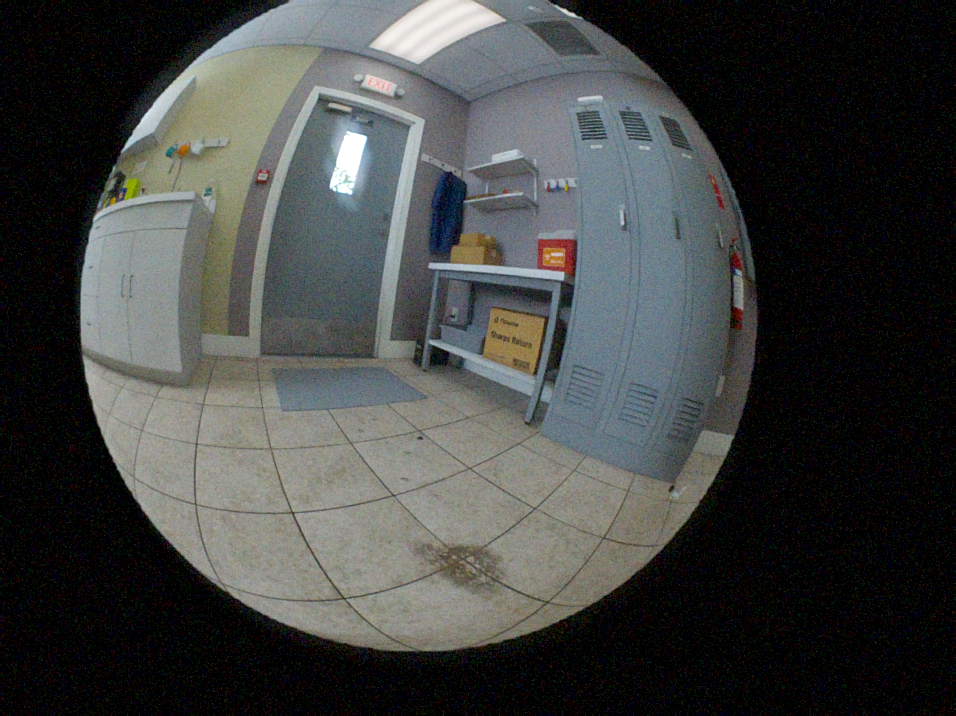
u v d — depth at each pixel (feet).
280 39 2.299
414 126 6.140
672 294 1.941
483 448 3.138
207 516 0.854
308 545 1.158
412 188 6.485
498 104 5.939
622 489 1.715
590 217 2.995
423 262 7.085
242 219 4.287
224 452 1.859
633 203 2.334
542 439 3.364
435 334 7.732
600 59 1.779
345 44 3.662
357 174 5.799
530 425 3.856
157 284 2.101
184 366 2.670
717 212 0.840
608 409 2.634
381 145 5.957
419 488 2.239
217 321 4.322
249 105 3.355
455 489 2.259
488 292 6.513
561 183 4.653
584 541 1.114
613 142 2.337
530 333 4.209
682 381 1.672
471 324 6.927
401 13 2.250
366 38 3.484
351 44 3.710
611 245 2.750
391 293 6.650
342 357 6.289
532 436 3.474
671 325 1.949
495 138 6.207
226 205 3.968
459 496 2.142
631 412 2.323
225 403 2.823
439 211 6.731
